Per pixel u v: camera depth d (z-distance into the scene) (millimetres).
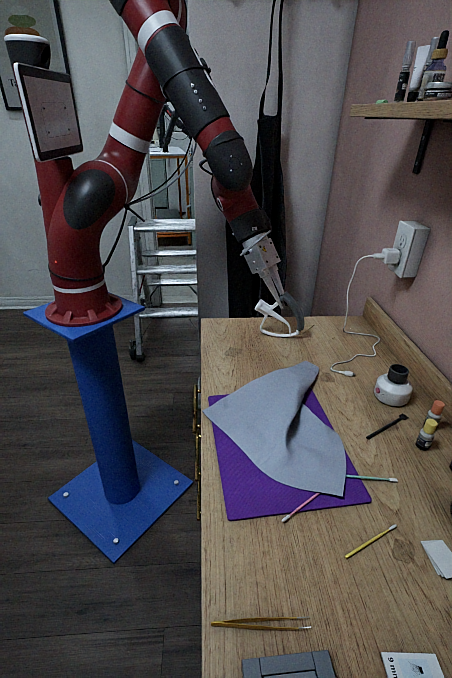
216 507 569
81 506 1437
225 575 487
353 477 610
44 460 1639
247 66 1216
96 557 1288
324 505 569
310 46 1199
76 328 982
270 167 1284
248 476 613
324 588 475
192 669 1036
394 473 628
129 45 2099
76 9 2020
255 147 1339
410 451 669
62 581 1223
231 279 1447
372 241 1077
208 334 1011
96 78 2178
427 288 819
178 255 2450
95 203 865
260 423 714
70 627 1116
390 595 470
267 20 1160
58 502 1451
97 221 895
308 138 1335
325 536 533
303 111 1291
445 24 750
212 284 1606
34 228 2596
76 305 993
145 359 2312
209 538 528
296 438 683
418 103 565
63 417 1868
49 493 1499
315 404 766
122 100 943
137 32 726
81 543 1328
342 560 505
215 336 1003
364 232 1129
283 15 1156
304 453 646
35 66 740
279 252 1497
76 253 915
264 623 442
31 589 1203
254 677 392
